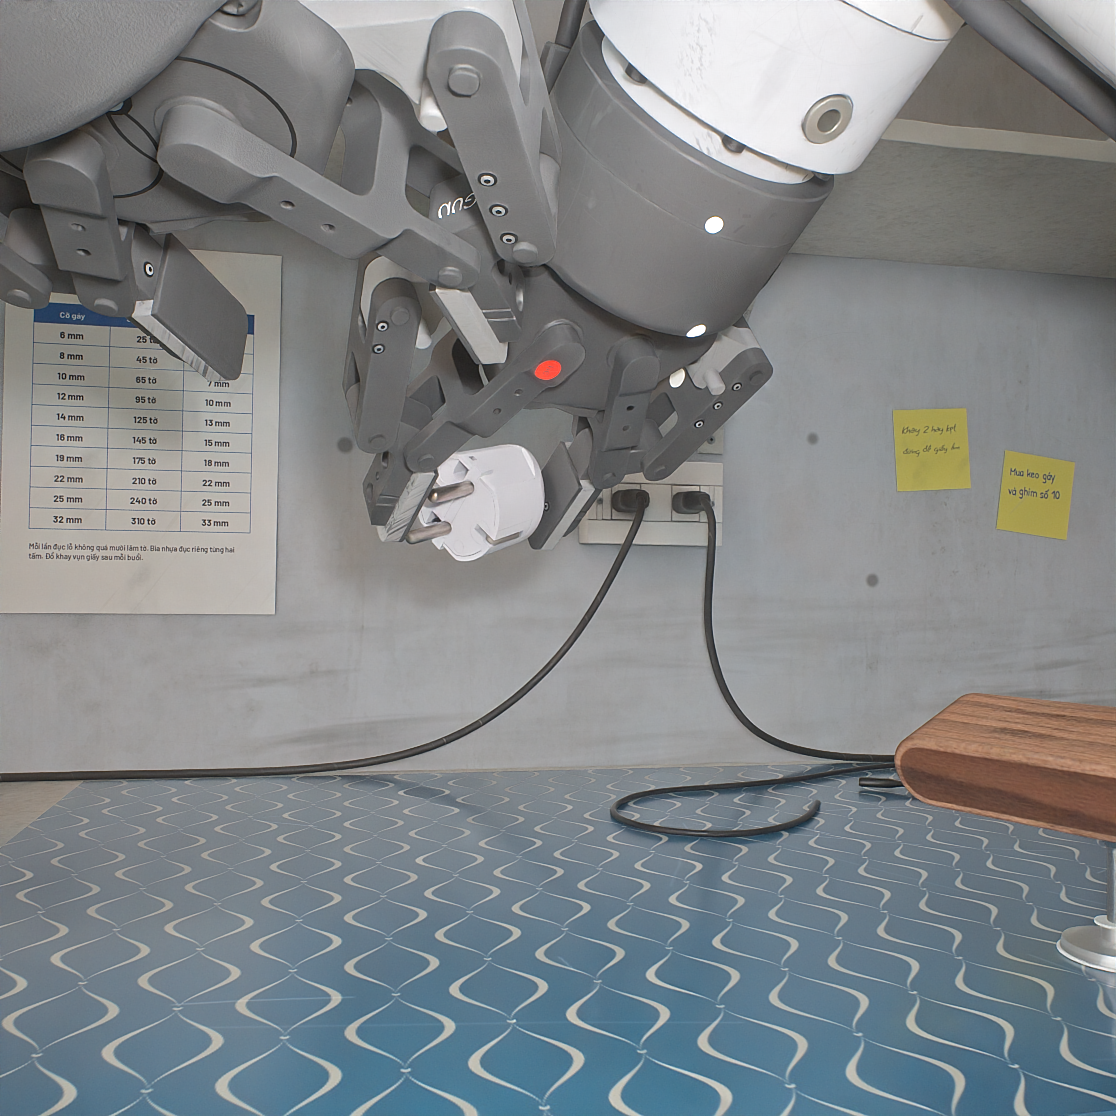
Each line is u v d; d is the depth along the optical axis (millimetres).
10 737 832
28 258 236
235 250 873
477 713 906
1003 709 472
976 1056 341
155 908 480
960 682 999
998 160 753
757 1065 332
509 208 199
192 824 642
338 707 883
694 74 228
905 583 989
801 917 480
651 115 245
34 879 523
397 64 175
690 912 485
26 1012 365
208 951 426
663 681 940
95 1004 373
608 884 527
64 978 396
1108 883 435
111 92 147
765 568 961
